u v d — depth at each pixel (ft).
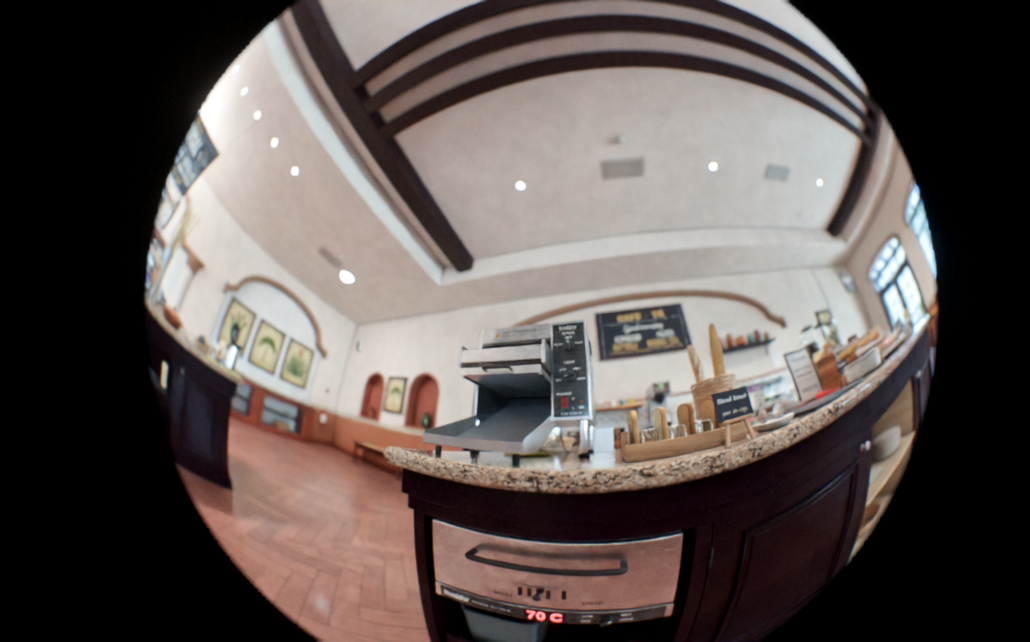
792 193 7.665
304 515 2.381
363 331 18.425
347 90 4.234
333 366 15.663
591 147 8.308
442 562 1.173
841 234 7.793
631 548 1.041
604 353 12.336
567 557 1.104
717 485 1.060
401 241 10.930
